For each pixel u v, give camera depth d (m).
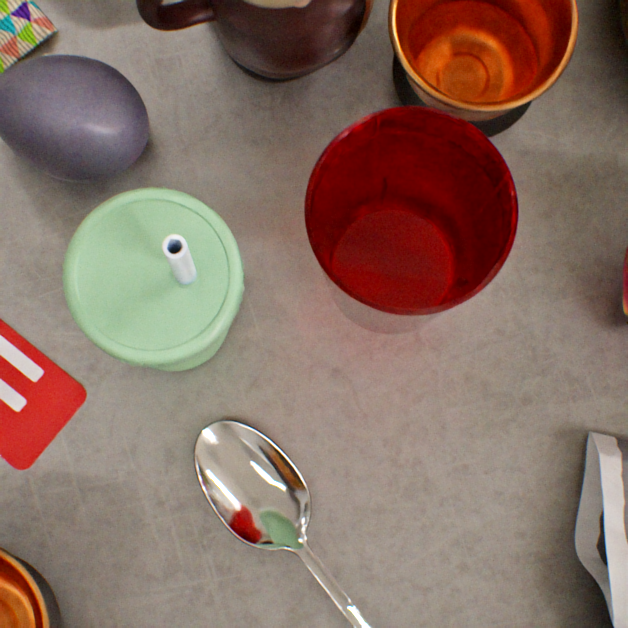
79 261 0.710
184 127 0.848
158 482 0.826
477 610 0.819
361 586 0.820
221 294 0.709
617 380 0.834
